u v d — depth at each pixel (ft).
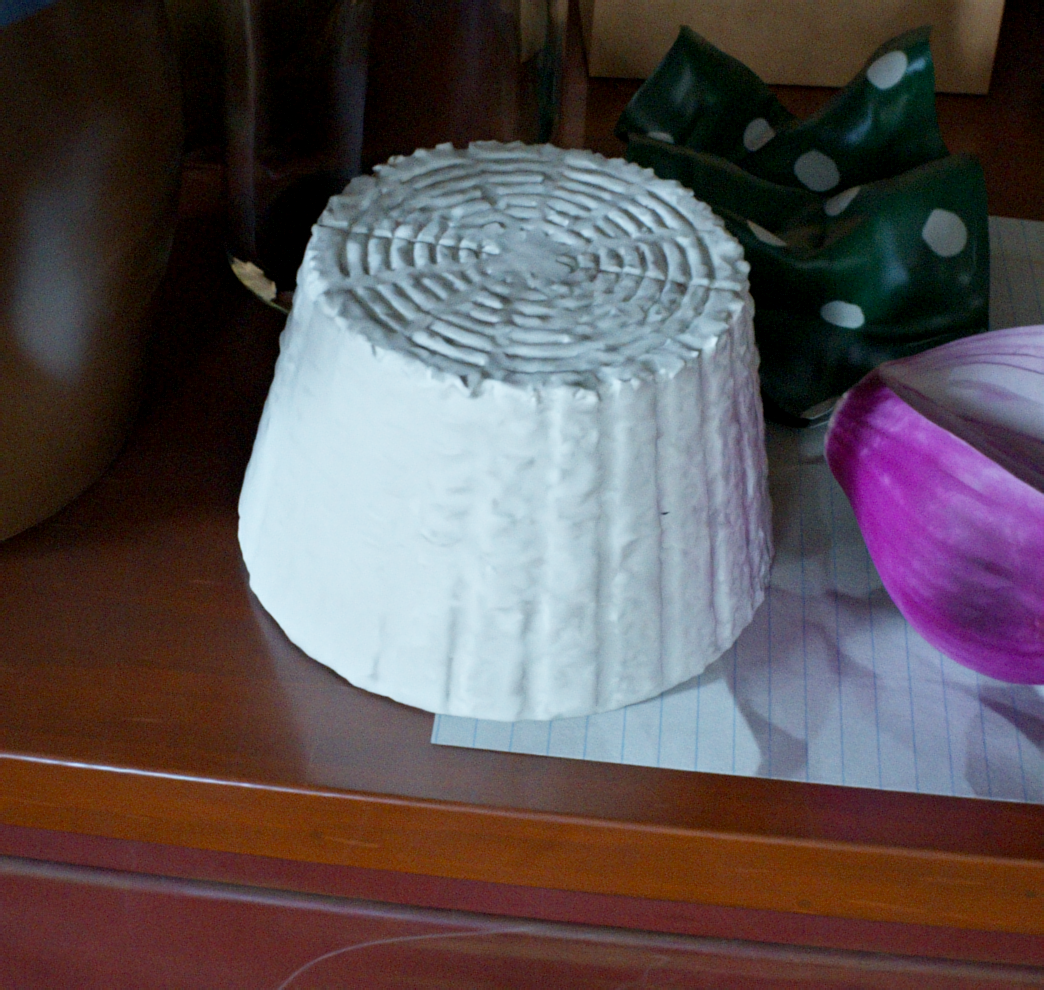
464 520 1.177
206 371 1.501
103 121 1.174
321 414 1.207
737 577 1.281
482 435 1.146
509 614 1.203
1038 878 1.186
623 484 1.173
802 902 1.218
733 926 1.344
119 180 1.201
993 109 1.890
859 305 1.554
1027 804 1.214
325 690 1.256
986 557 1.157
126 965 1.437
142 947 1.421
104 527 1.361
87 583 1.317
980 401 1.277
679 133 1.719
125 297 1.264
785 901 1.219
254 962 1.419
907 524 1.195
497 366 1.148
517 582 1.191
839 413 1.278
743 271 1.238
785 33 1.864
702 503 1.220
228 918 1.388
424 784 1.201
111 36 1.171
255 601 1.314
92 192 1.181
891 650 1.310
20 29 1.104
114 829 1.234
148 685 1.250
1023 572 1.151
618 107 1.844
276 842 1.227
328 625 1.254
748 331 1.229
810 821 1.195
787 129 1.712
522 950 1.379
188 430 1.446
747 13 1.852
